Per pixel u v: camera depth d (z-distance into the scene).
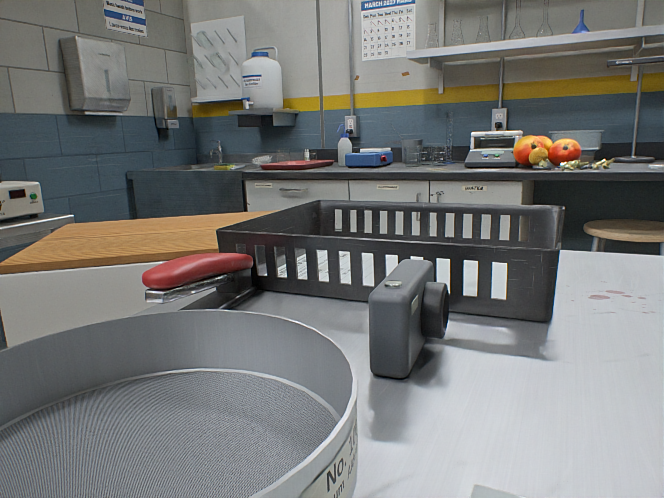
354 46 2.768
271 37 2.964
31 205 1.813
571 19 2.316
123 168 2.833
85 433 0.268
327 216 0.765
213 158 3.306
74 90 2.457
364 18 2.711
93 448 0.255
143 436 0.264
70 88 2.466
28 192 1.800
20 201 1.776
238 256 0.500
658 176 1.714
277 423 0.271
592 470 0.241
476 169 2.073
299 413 0.280
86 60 2.428
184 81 3.230
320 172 2.245
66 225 1.739
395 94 2.730
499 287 0.505
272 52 2.982
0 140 2.213
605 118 2.344
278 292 0.533
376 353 0.335
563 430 0.274
